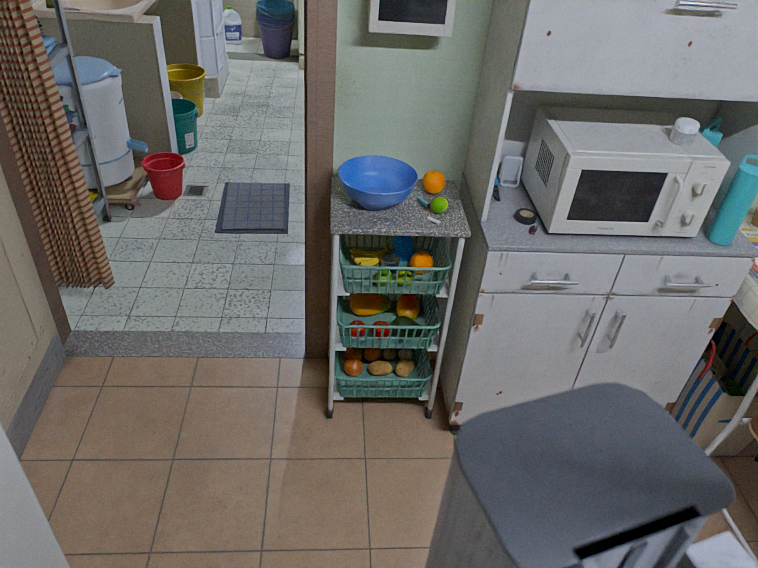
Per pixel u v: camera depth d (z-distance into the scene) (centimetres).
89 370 236.3
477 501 54.1
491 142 166.8
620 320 182.2
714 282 180.1
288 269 296.1
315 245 215.1
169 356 245.1
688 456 59.0
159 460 206.9
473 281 183.7
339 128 189.0
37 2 316.8
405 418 228.8
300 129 423.1
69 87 284.5
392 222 176.2
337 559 184.2
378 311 216.1
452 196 190.7
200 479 202.3
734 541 69.9
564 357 196.4
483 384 202.2
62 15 256.2
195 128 379.7
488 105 170.7
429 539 191.4
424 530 193.7
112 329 254.9
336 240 175.7
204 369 241.0
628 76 149.9
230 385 235.4
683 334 193.0
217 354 247.9
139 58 326.7
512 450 58.0
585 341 186.2
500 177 196.9
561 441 59.3
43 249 226.1
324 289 227.6
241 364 244.6
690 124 162.9
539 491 54.7
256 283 285.9
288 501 198.3
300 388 236.8
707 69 150.0
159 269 289.0
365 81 180.4
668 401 213.3
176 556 181.4
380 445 218.3
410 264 198.4
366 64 177.3
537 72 148.0
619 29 142.7
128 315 262.4
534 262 171.5
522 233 172.7
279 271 294.4
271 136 411.1
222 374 239.6
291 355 250.4
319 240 213.8
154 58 327.1
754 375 221.2
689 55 147.6
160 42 330.6
